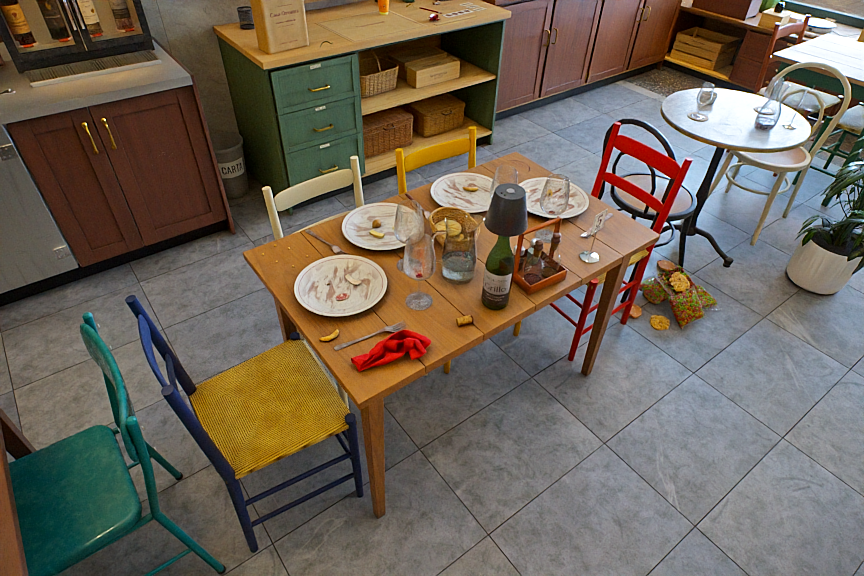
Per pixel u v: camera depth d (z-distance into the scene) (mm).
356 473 1802
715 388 2319
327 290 1590
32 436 2069
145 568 1726
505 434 2125
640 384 2325
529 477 1991
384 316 1525
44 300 2623
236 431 1582
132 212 2653
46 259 2532
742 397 2286
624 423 2176
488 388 2290
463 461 2033
